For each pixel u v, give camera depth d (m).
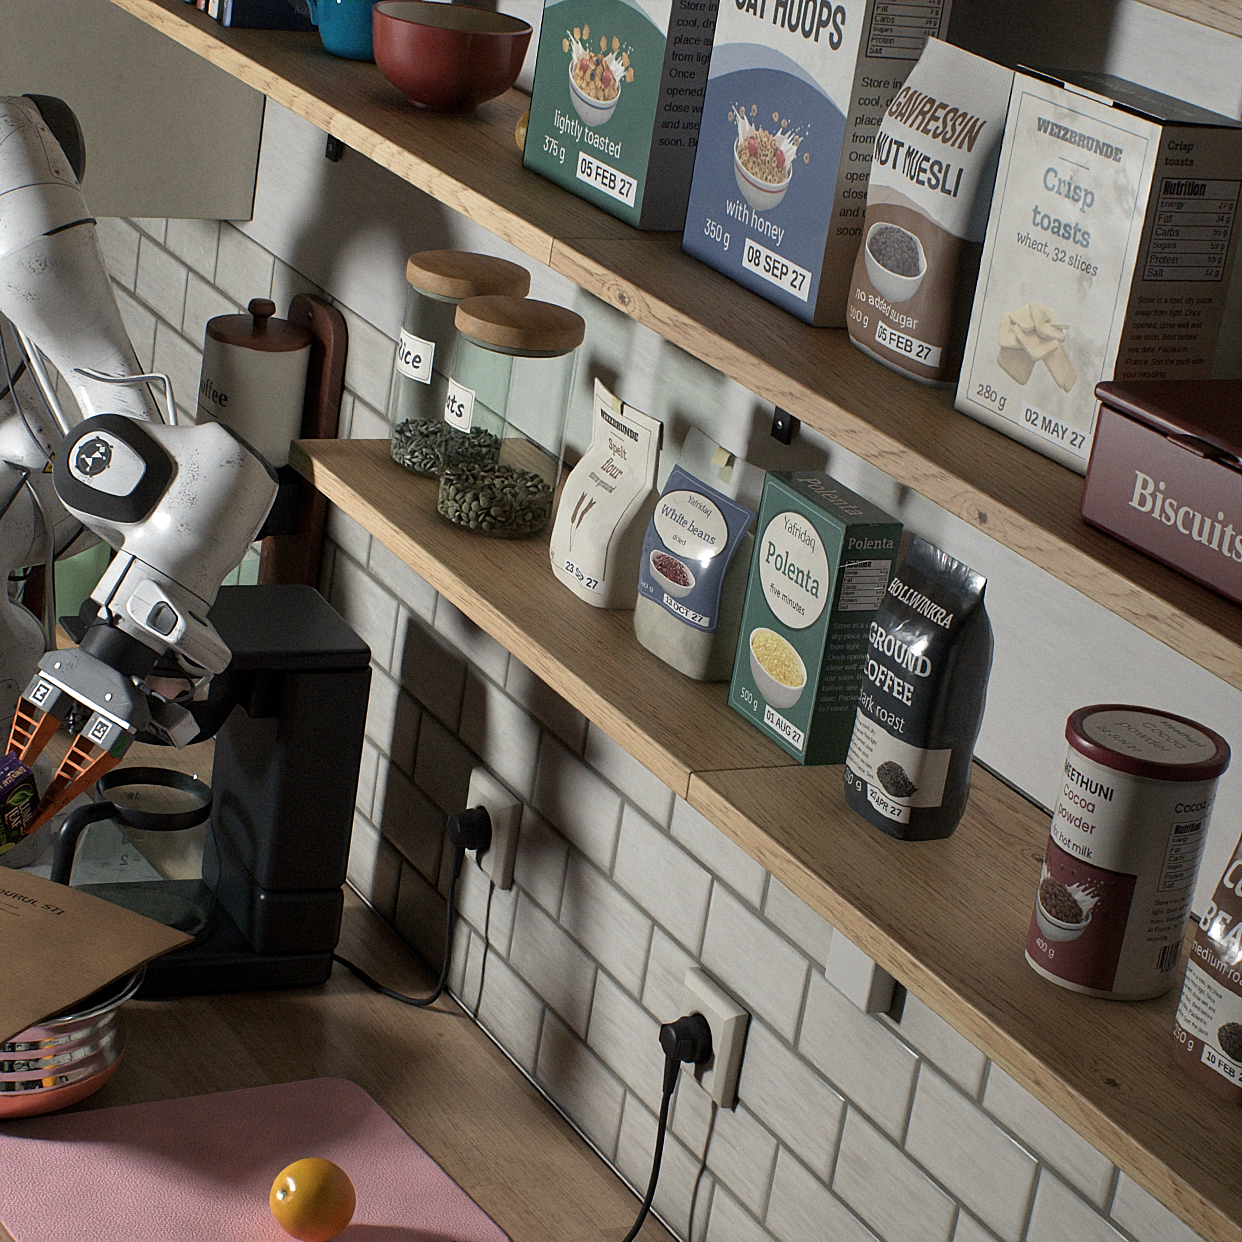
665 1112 2.532
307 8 2.884
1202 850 1.869
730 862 2.501
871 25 2.052
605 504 2.384
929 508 2.248
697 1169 2.564
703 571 2.249
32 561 2.973
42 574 3.554
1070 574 1.742
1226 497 1.678
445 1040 2.863
